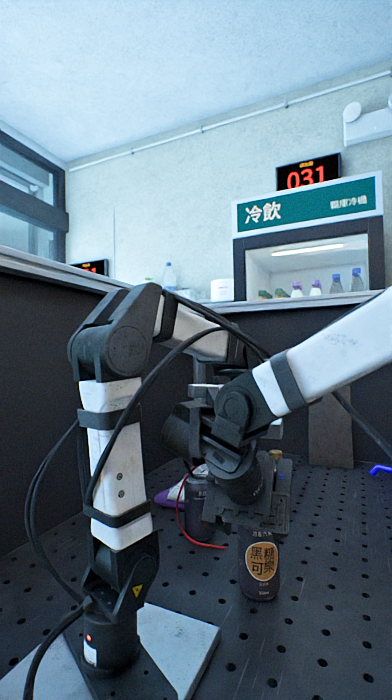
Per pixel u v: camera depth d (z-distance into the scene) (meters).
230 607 0.529
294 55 1.834
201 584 0.583
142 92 2.072
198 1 1.545
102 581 0.445
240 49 1.792
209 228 2.279
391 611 0.515
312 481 1.045
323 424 1.221
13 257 0.675
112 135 2.469
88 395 0.417
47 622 0.505
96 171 2.673
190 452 0.414
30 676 0.355
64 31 1.676
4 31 1.671
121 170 2.576
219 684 0.406
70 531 0.769
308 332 1.311
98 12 1.587
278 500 0.467
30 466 0.735
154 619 0.489
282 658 0.439
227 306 1.407
